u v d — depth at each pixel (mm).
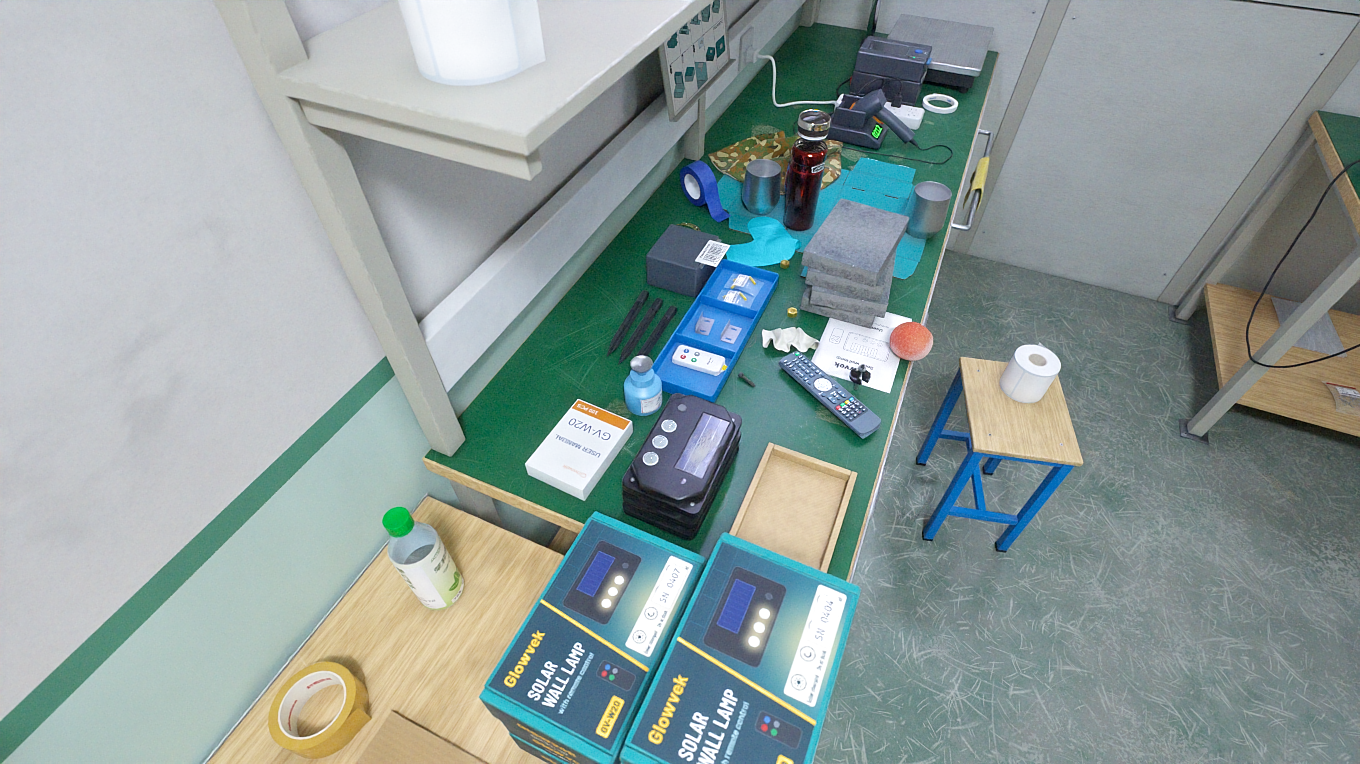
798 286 1318
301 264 732
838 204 1284
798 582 665
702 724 575
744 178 1447
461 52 549
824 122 1284
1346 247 2136
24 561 566
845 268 1162
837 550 924
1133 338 2372
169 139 569
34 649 596
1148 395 2186
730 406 1103
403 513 807
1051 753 1461
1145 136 2153
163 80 551
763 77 1988
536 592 962
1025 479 1955
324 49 621
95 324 561
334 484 886
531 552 1006
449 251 958
